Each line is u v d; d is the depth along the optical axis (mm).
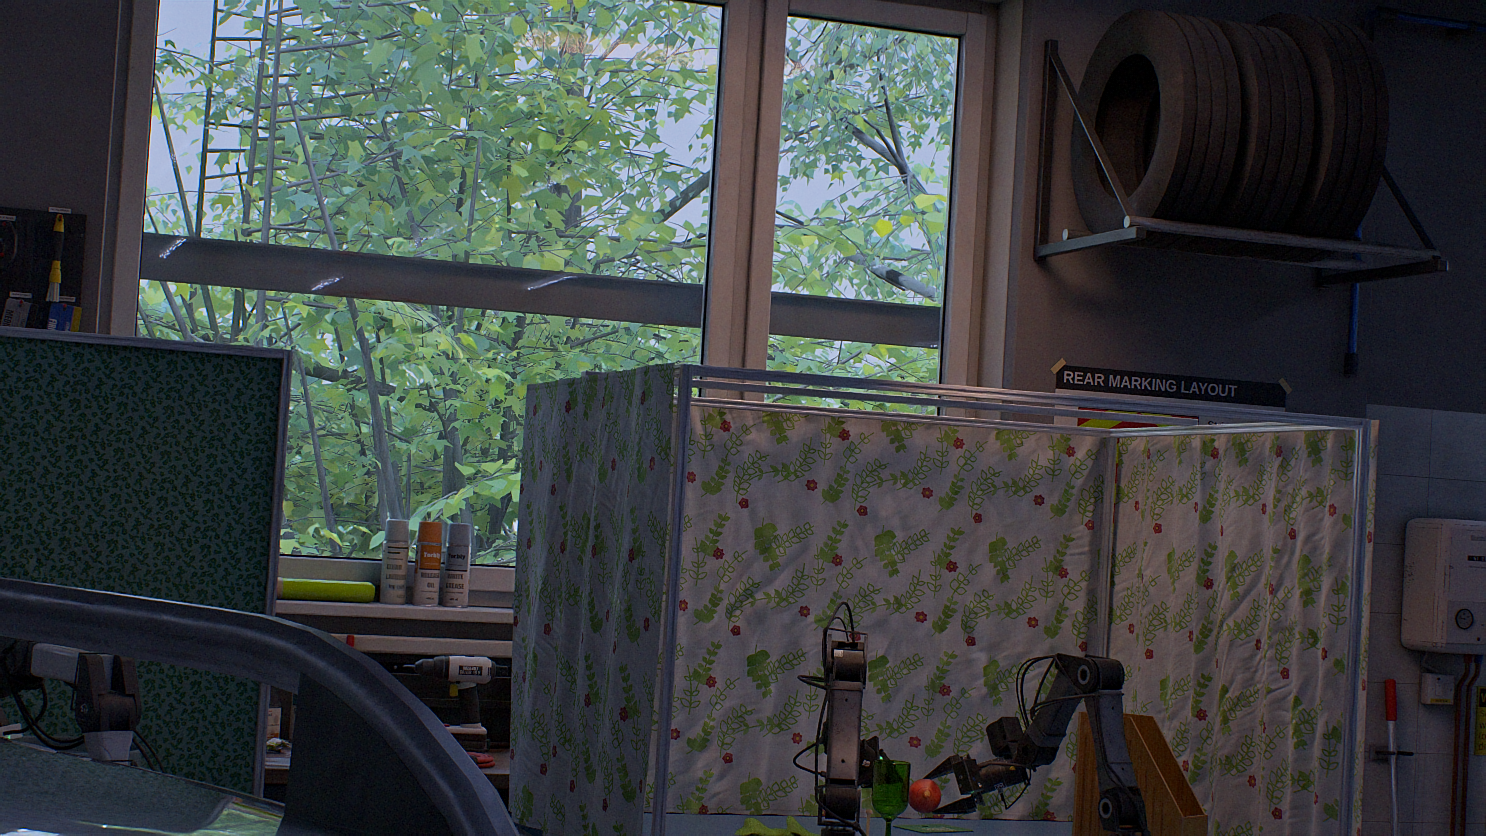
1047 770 5744
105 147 5835
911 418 5599
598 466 4706
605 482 4668
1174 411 4607
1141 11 6229
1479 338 7125
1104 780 4677
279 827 880
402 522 6115
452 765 889
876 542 5595
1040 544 5734
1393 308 7029
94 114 5828
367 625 6018
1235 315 6786
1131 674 5682
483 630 6115
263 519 5018
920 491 5643
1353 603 4721
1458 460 7091
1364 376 6921
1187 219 6136
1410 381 7043
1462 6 7132
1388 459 7012
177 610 1049
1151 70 6485
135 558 4924
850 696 4553
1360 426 4735
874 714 5576
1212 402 6754
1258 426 5115
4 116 5759
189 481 4966
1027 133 6585
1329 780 4822
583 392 4863
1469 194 7125
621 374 4619
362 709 930
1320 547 4932
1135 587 5689
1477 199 7134
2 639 4272
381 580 6118
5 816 757
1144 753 5033
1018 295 6566
